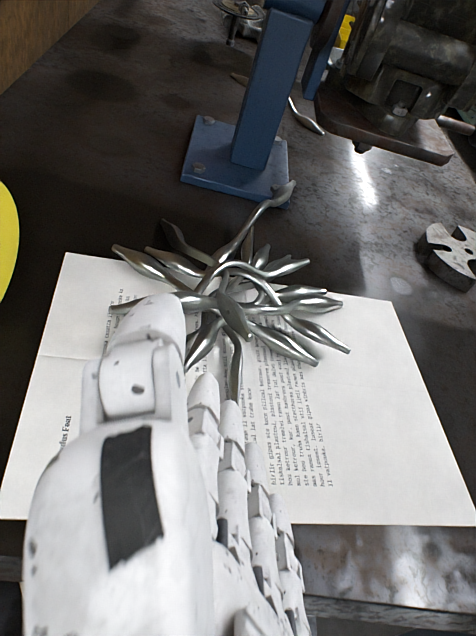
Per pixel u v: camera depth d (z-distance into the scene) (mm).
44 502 54
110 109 560
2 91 518
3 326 315
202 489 68
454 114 4004
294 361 366
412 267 506
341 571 267
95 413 70
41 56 605
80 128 512
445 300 480
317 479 302
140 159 503
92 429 69
